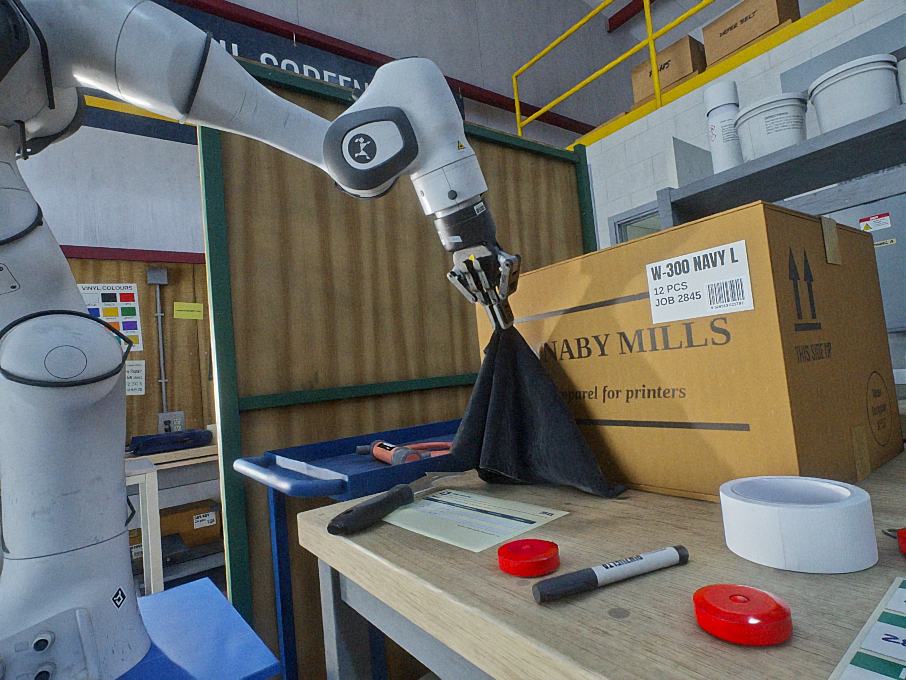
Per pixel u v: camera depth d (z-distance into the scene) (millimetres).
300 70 3494
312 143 669
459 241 628
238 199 1162
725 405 514
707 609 289
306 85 1267
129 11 503
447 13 4652
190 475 2332
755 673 250
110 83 527
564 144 5476
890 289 2456
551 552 397
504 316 678
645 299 583
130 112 2846
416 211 1458
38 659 483
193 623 628
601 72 3928
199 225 3188
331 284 1277
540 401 661
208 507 2776
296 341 1207
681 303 547
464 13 4783
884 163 916
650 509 526
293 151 669
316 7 3849
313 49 3571
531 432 675
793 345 486
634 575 368
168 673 519
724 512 406
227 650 554
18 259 514
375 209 1377
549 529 493
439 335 1460
